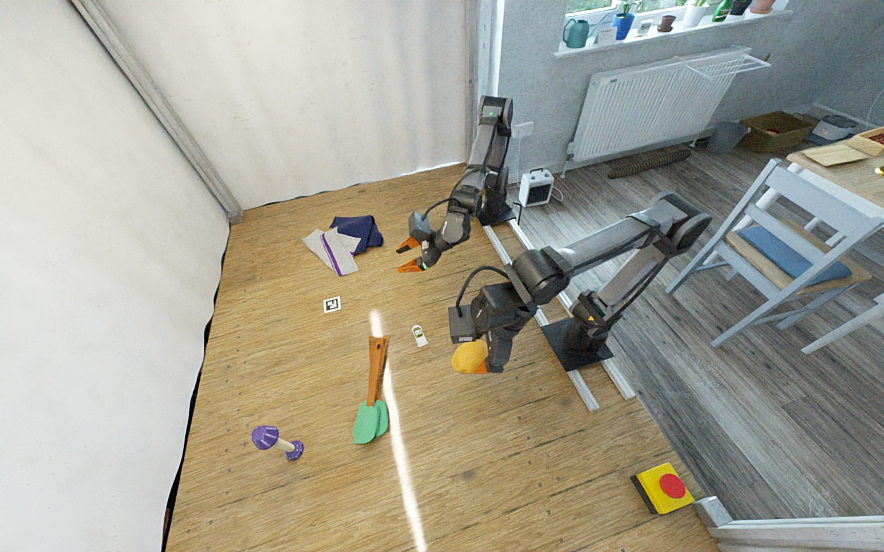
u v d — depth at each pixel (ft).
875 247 6.479
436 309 3.168
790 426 4.551
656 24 7.166
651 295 6.103
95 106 2.546
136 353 2.322
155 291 2.686
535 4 5.755
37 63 2.155
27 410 1.598
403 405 2.594
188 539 2.128
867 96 8.749
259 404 2.677
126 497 1.998
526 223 7.620
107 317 2.161
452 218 2.483
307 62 3.396
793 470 4.224
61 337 1.866
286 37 3.196
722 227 4.847
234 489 2.295
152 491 2.179
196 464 2.416
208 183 3.892
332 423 2.541
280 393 2.726
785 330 5.475
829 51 8.498
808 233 4.901
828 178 4.328
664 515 2.045
